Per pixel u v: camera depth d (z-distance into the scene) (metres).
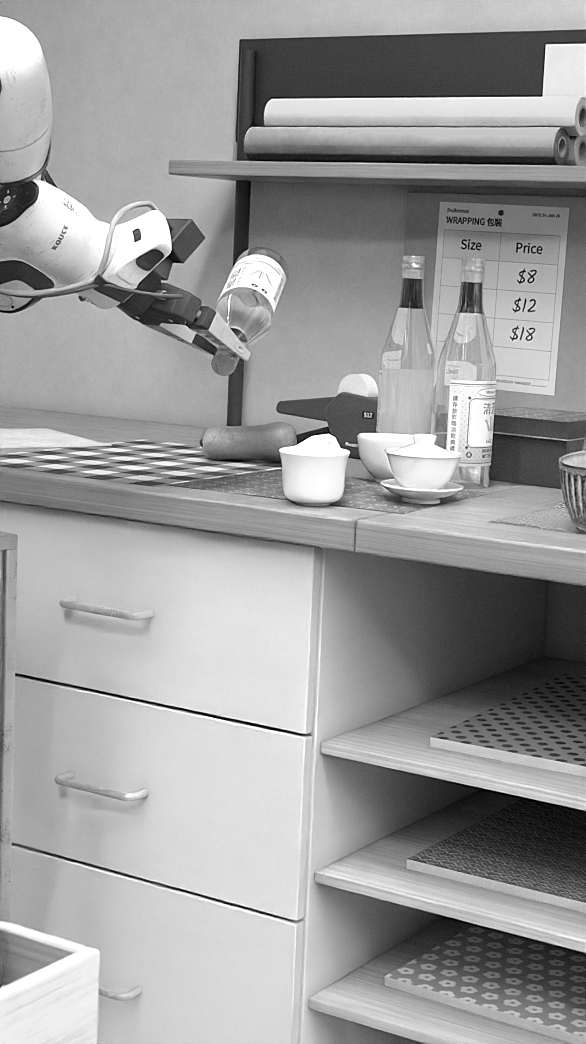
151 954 2.290
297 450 2.170
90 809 2.320
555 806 2.436
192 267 2.974
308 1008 2.204
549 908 2.086
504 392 2.679
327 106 2.622
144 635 2.244
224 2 2.887
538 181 2.414
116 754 2.287
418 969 2.271
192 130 2.946
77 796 2.330
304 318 2.868
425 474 2.161
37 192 2.014
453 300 2.708
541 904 2.098
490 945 2.360
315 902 2.188
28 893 2.393
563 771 2.069
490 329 2.680
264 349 2.914
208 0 2.903
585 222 2.583
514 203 2.639
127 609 2.254
